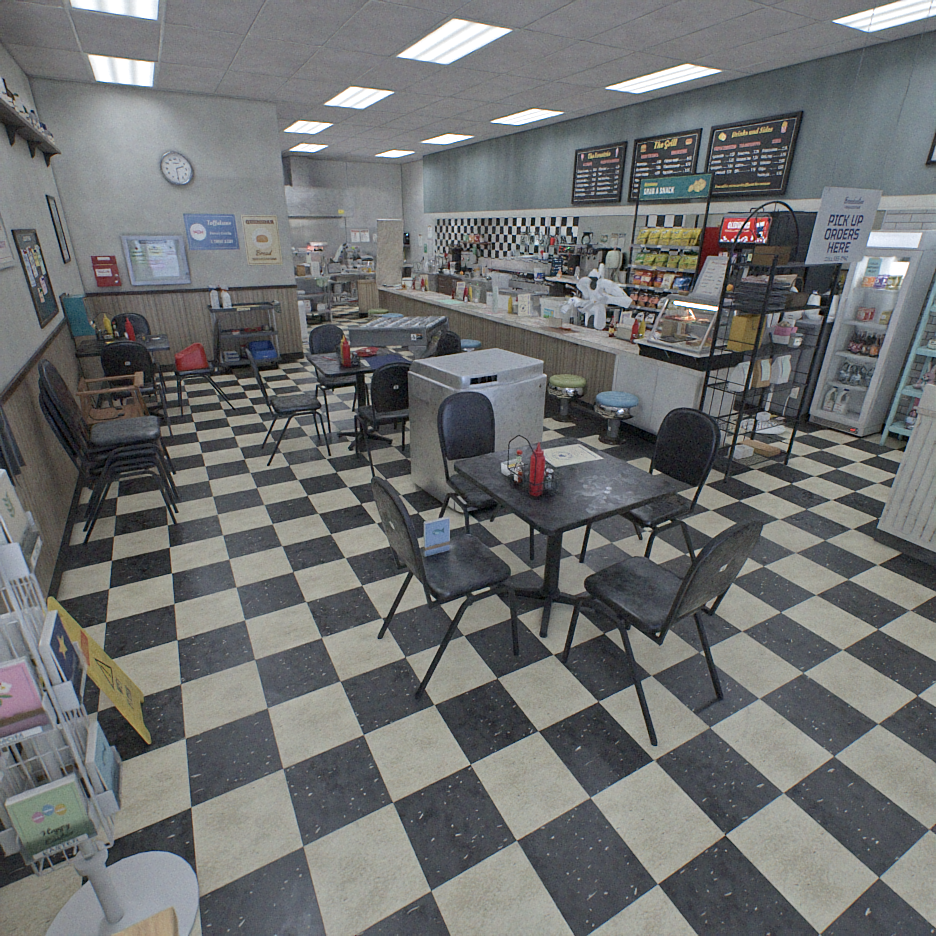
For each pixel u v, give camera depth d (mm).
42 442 3209
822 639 2597
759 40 4378
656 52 4712
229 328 7378
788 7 3731
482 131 8693
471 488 3025
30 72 5465
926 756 2024
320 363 4540
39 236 4459
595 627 2665
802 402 4295
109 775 1306
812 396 5395
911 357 4586
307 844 1724
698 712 2202
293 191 11557
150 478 4196
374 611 2766
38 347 3622
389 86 5919
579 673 2390
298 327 7803
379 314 9583
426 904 1573
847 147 4786
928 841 1743
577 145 7646
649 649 2529
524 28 4147
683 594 1836
